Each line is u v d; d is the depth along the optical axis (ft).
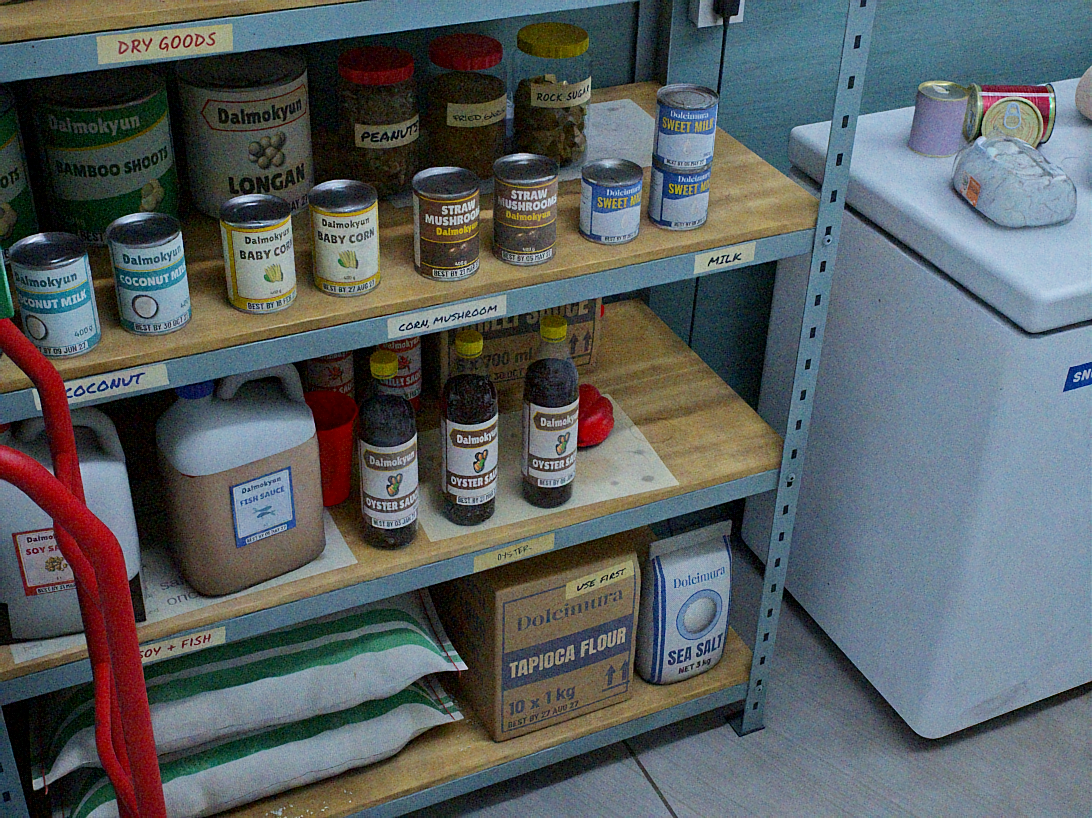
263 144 5.621
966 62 8.125
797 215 6.010
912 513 7.131
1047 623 7.378
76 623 5.560
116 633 3.986
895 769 7.536
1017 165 6.508
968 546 6.803
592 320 7.070
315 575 5.934
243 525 5.651
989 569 6.891
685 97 5.660
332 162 6.303
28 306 4.825
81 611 5.025
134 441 6.669
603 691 7.165
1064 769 7.570
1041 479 6.687
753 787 7.407
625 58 7.142
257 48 4.583
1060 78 8.509
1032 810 7.337
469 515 6.186
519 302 5.562
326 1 4.605
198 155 5.685
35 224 5.569
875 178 6.880
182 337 5.071
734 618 8.460
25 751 6.905
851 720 7.814
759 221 5.954
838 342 7.393
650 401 7.073
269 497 5.657
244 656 6.207
